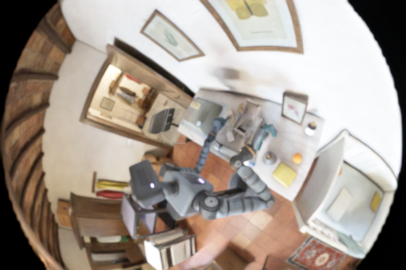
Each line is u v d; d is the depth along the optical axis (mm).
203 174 2078
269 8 167
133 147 2128
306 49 229
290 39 237
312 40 176
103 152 1714
